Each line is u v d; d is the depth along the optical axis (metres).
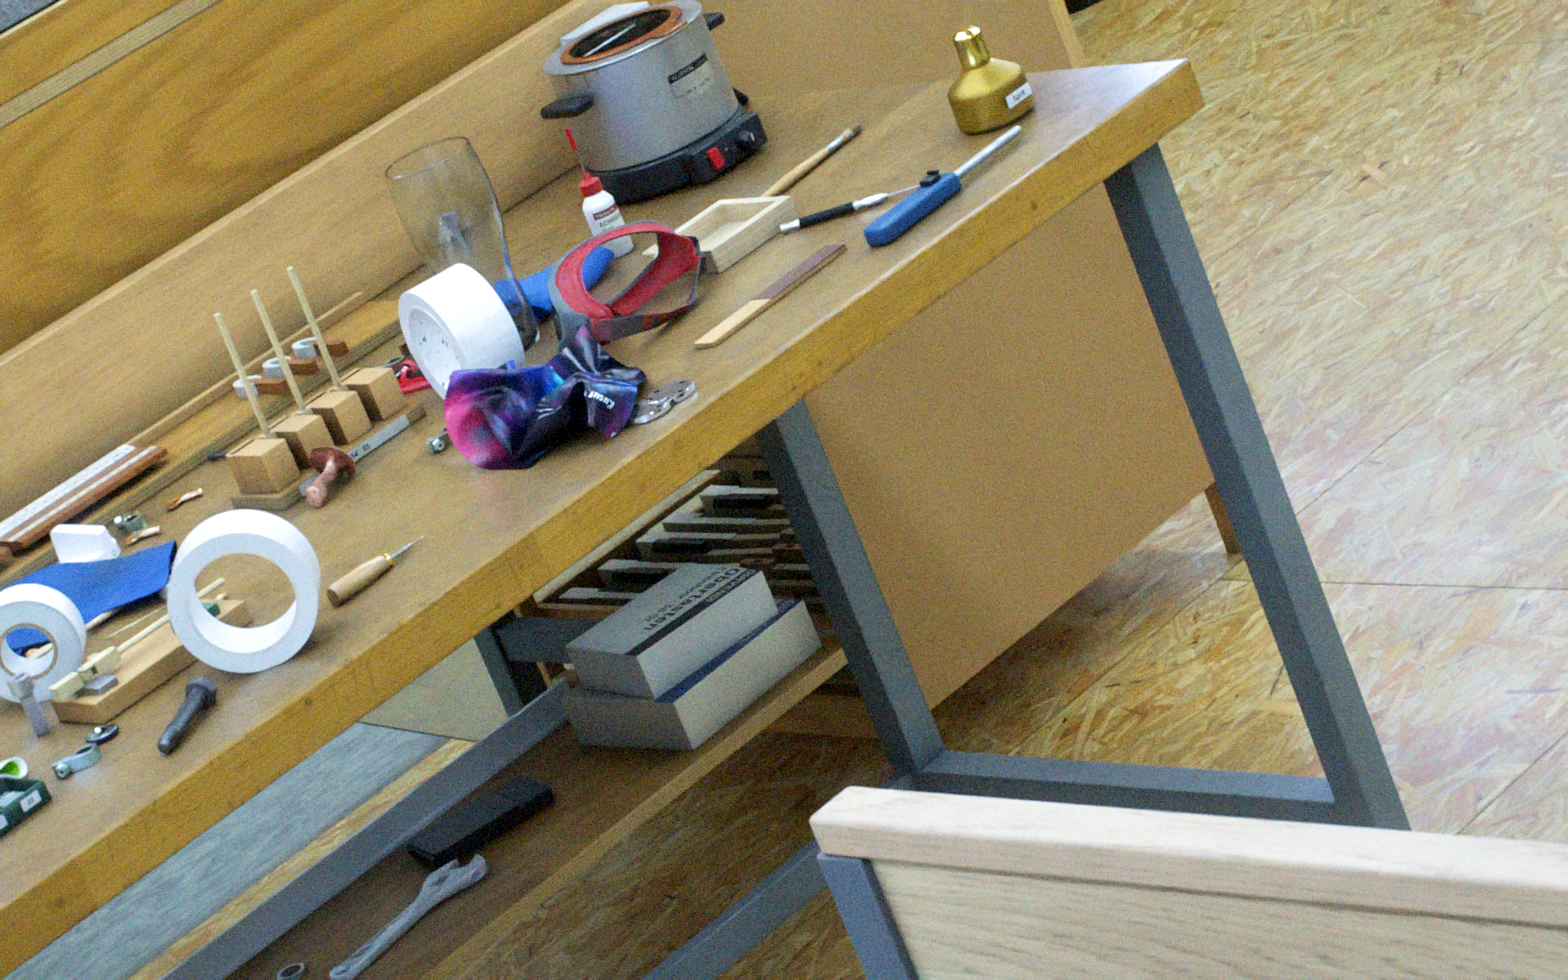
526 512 3.416
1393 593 4.863
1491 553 4.862
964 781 4.449
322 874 4.492
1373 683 4.678
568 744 4.624
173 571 3.296
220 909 5.286
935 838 2.013
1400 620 4.794
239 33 4.064
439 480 3.564
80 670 3.355
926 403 4.771
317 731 3.254
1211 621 4.975
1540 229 5.699
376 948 4.313
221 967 4.414
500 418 3.537
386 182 4.122
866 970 2.102
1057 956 2.006
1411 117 6.286
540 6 4.289
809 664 4.578
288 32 4.099
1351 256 5.867
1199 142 6.539
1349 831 1.860
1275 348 5.666
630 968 4.722
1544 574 4.764
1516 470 5.039
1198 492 5.044
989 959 2.042
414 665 3.311
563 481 3.450
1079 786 4.329
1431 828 4.338
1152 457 4.995
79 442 3.908
